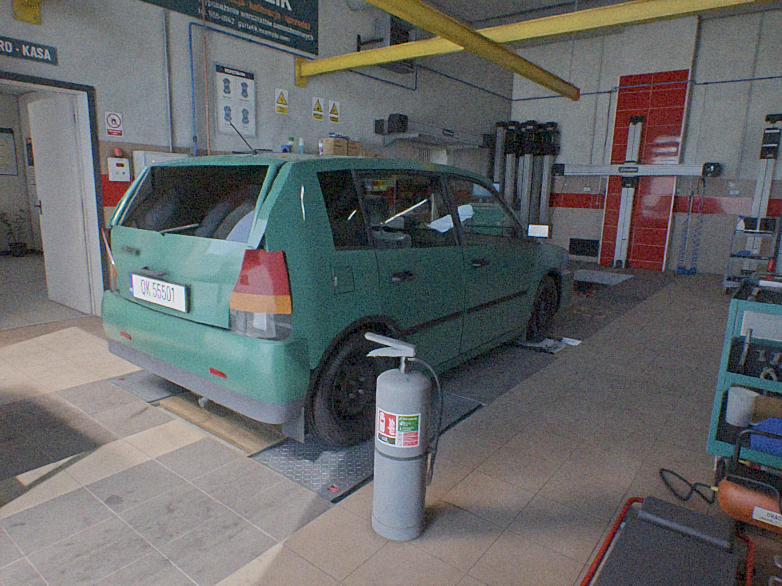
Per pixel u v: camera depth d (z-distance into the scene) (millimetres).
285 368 2112
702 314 5809
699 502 2182
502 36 4642
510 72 10607
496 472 2373
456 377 3585
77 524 1921
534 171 10426
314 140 6607
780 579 1658
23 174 8800
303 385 2204
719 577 1573
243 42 5586
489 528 1973
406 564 1768
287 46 6057
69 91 4413
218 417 2852
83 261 4878
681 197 9152
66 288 5215
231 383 2241
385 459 1847
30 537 1843
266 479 2259
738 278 7487
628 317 5554
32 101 8218
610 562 1625
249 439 2613
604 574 1572
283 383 2114
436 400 3180
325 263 2252
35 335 4261
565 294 4805
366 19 7039
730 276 7664
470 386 3425
